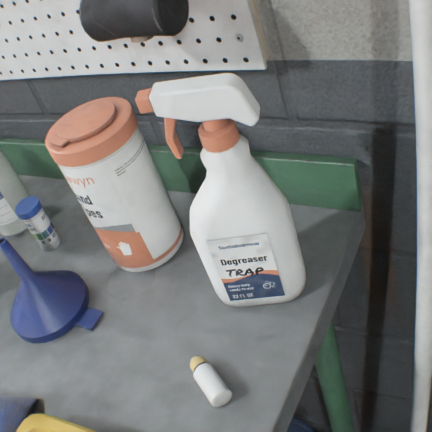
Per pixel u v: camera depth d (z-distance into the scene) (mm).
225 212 529
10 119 905
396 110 571
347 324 891
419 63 431
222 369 573
